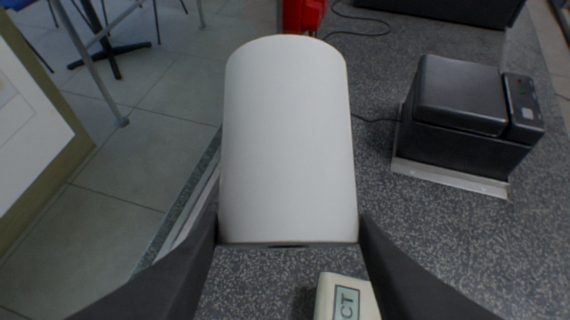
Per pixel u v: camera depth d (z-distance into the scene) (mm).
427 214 517
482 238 492
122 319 74
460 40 824
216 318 421
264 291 442
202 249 107
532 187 549
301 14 658
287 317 422
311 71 124
